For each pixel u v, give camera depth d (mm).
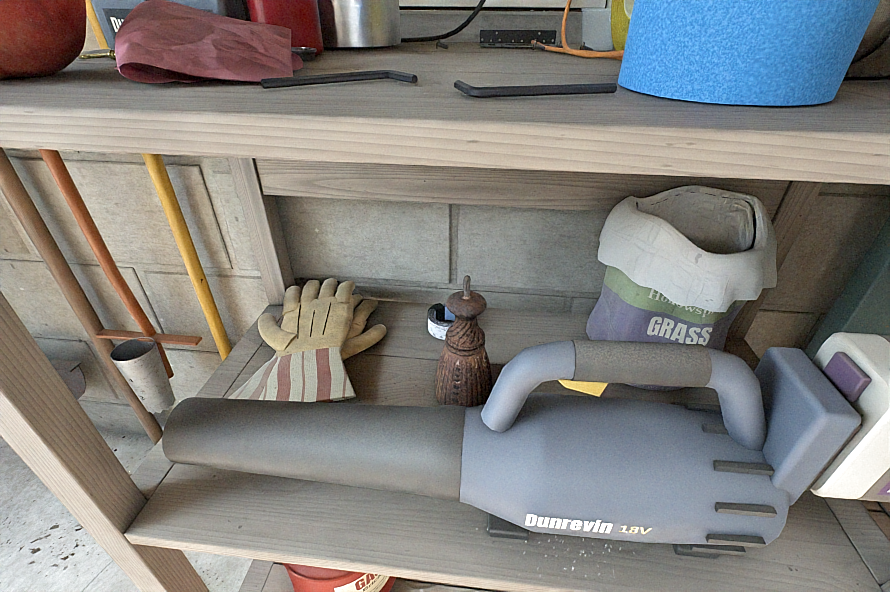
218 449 410
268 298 751
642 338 531
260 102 194
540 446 367
